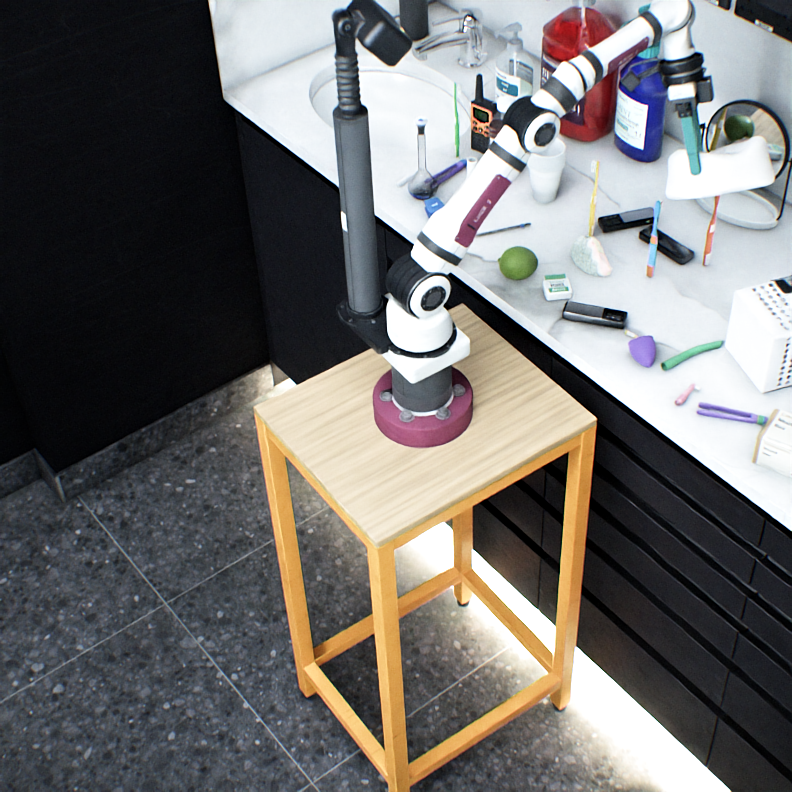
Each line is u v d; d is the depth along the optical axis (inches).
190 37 113.06
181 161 119.82
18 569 128.27
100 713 116.45
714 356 91.04
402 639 120.61
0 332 121.64
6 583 127.12
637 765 110.68
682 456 88.47
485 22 123.17
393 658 92.36
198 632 122.12
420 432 87.41
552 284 96.06
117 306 124.60
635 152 107.00
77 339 123.80
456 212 80.19
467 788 109.85
